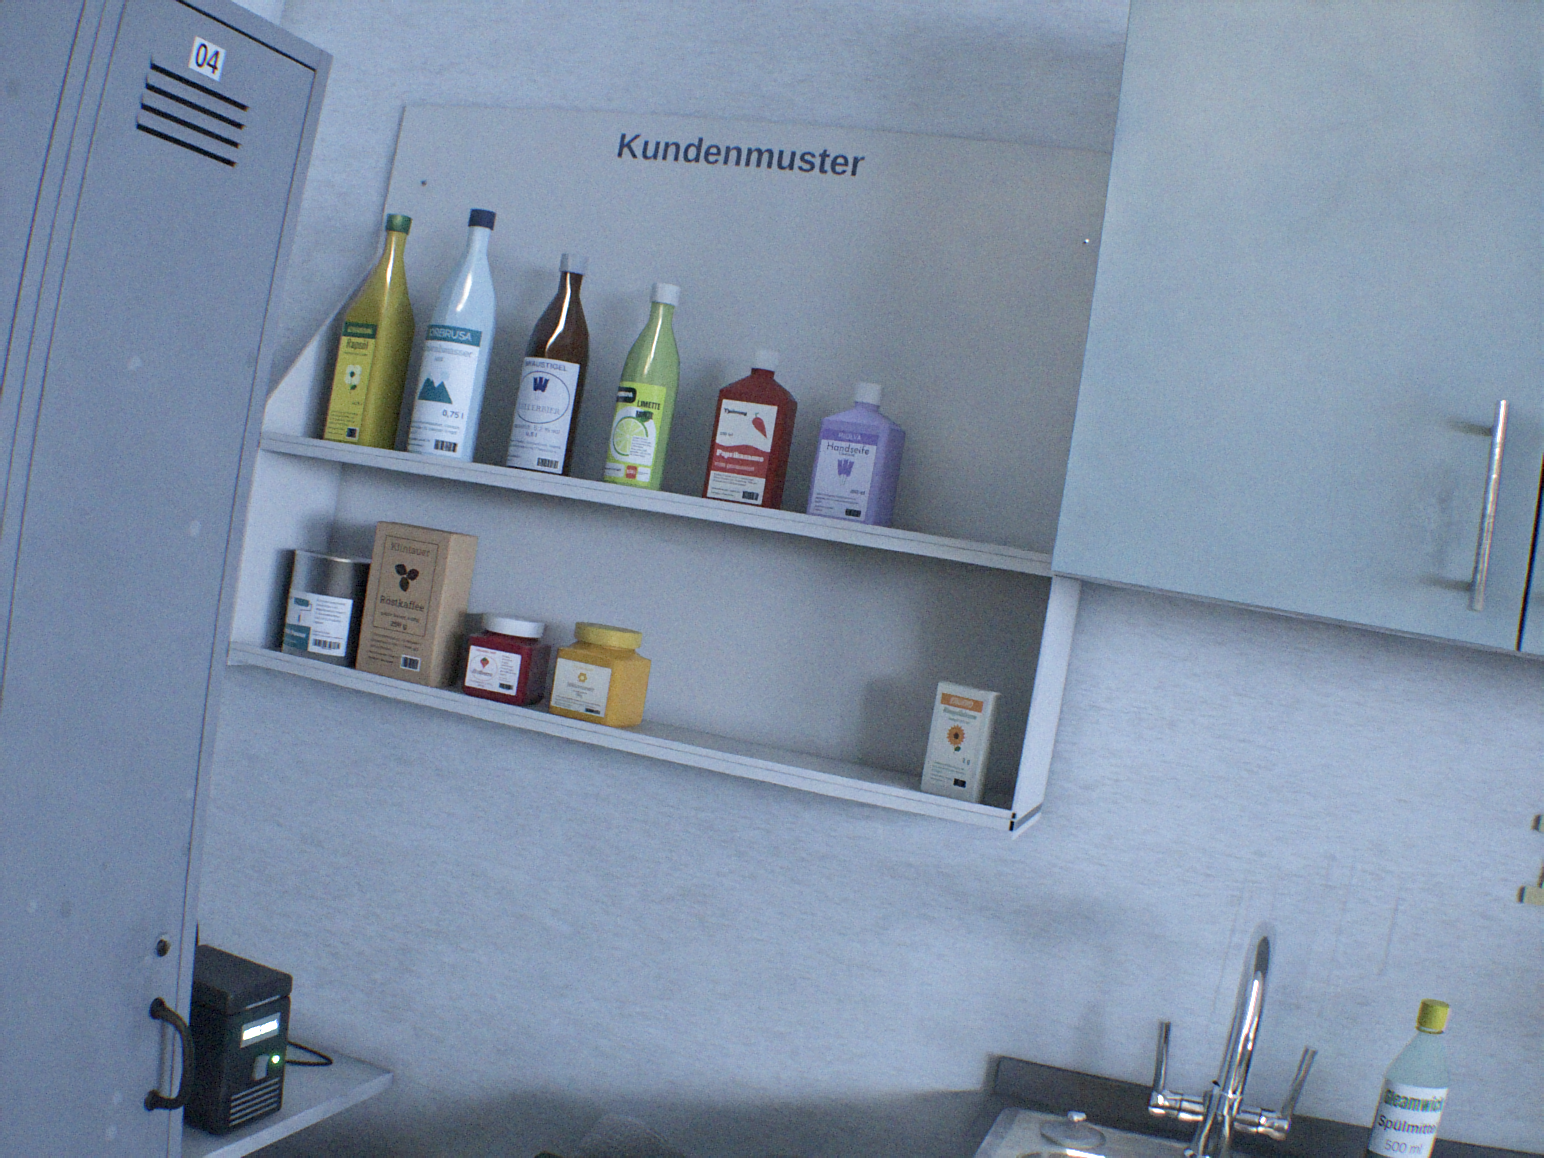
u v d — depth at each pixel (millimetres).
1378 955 1526
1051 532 1636
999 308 1657
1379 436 1229
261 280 1288
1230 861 1578
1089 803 1626
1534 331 1187
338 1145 1904
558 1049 1808
